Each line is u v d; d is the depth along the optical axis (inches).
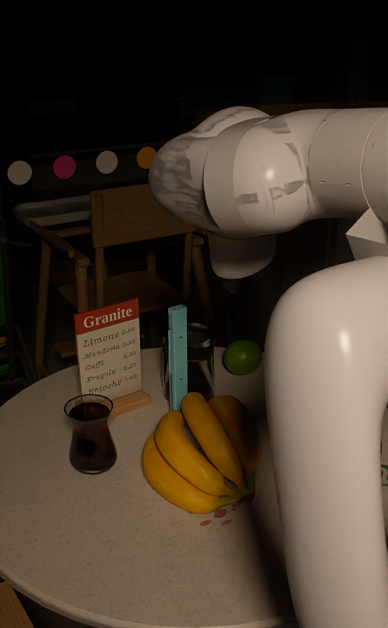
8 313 60.04
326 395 12.91
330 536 13.51
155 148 150.47
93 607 23.30
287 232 170.20
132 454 32.42
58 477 30.64
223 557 25.79
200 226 20.31
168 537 26.90
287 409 13.69
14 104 134.88
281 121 17.87
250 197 17.27
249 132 17.66
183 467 28.00
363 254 15.31
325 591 13.96
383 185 14.94
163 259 150.08
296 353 13.27
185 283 71.00
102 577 24.74
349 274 13.61
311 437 13.29
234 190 17.48
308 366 13.07
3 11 380.09
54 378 39.62
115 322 34.48
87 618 23.08
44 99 124.08
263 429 34.44
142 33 590.90
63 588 24.15
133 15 580.83
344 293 13.15
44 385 38.82
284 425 13.89
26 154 124.57
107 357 34.96
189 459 28.00
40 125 123.78
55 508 28.55
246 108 21.57
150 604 23.48
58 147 127.36
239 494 28.51
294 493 14.06
